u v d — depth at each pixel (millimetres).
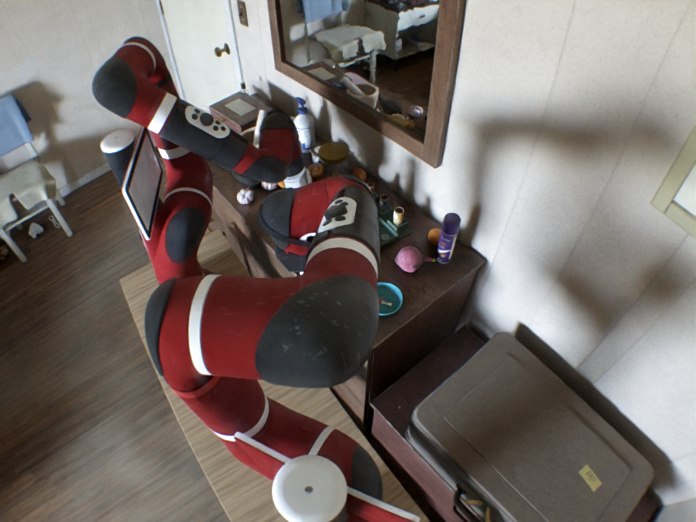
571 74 727
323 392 1132
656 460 1008
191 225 1044
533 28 733
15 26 1858
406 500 950
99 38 2237
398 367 1394
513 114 902
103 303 2167
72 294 2208
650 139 659
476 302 1411
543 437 1023
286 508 418
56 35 2043
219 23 1819
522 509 915
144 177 944
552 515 894
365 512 500
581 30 654
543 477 957
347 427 1071
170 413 1797
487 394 1109
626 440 1088
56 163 2561
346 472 658
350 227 534
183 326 386
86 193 2745
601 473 944
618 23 590
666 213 683
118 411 1794
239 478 990
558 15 673
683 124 590
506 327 1342
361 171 1422
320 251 496
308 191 755
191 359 394
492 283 1290
